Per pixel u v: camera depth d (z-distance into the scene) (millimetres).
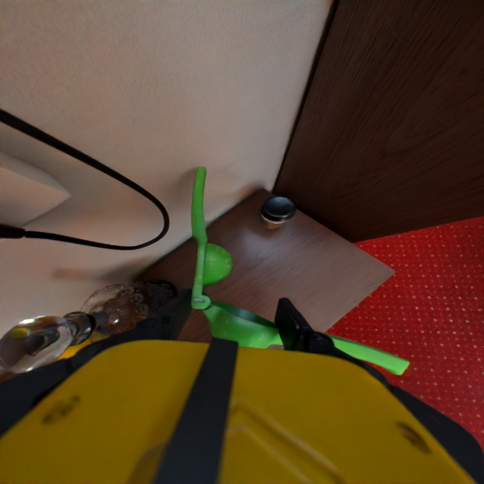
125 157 138
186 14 93
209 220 372
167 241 324
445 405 670
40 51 75
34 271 177
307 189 370
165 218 176
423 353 720
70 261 199
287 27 133
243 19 111
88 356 61
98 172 134
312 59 176
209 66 121
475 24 107
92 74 90
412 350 726
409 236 848
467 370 691
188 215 290
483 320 730
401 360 127
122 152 133
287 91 192
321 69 177
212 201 304
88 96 95
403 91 152
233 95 153
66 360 61
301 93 211
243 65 136
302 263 337
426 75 136
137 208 196
